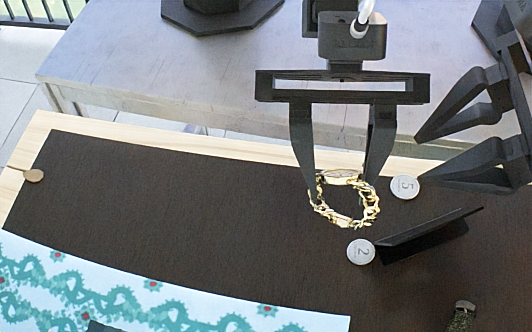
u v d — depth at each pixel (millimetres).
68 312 393
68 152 540
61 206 485
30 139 557
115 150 540
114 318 391
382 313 385
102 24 775
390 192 479
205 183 503
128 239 456
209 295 409
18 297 399
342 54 316
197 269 431
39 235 458
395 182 485
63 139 555
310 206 475
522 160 284
